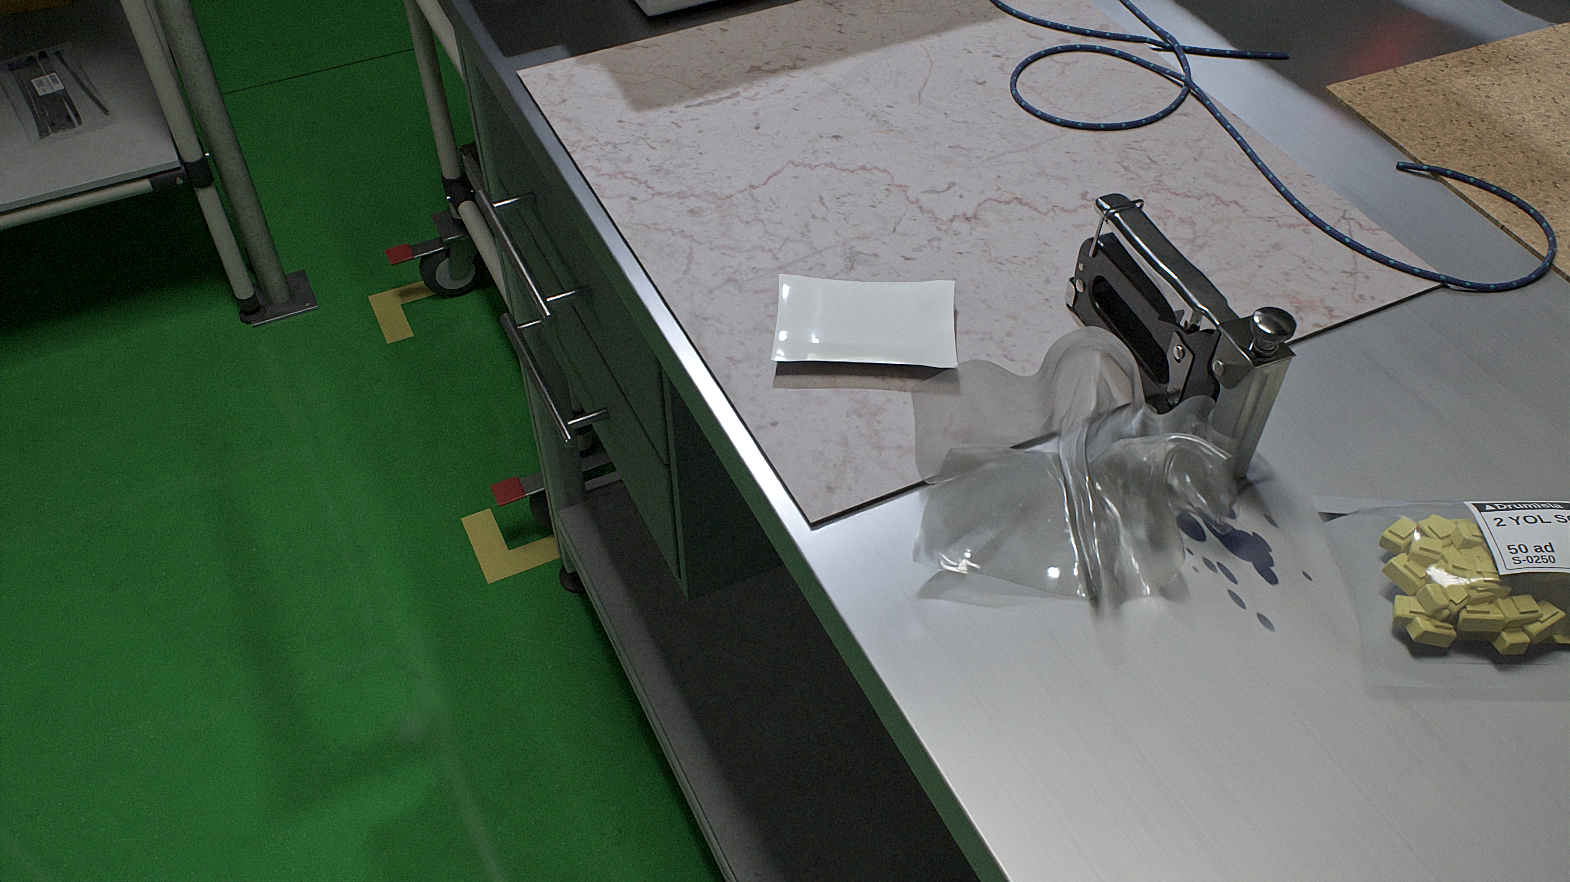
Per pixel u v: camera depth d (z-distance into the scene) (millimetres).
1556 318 756
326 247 2156
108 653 1618
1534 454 684
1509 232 806
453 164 1910
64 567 1708
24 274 2111
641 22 982
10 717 1556
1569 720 576
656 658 1421
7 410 1903
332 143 2357
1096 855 534
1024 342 738
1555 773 559
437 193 2255
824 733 1358
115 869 1428
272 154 2334
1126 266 696
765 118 890
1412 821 544
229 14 2666
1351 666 596
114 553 1724
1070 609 618
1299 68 937
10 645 1626
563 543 1608
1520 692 586
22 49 2006
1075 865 532
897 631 609
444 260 2010
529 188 1079
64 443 1858
